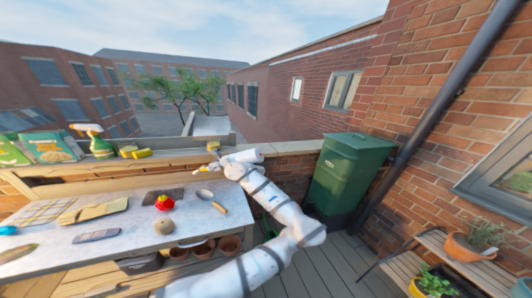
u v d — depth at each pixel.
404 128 1.094
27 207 0.852
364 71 1.305
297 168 1.488
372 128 1.310
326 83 3.043
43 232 0.722
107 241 0.698
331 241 1.578
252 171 0.658
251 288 0.440
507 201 0.748
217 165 0.828
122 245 0.685
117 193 0.991
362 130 1.400
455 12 0.807
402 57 1.049
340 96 2.787
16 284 1.127
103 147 0.781
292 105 4.386
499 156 0.759
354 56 2.409
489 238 0.734
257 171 0.742
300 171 1.517
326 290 1.188
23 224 0.752
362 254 1.464
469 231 0.798
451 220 0.934
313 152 1.394
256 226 1.695
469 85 0.798
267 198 0.600
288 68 4.305
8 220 0.772
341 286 1.217
